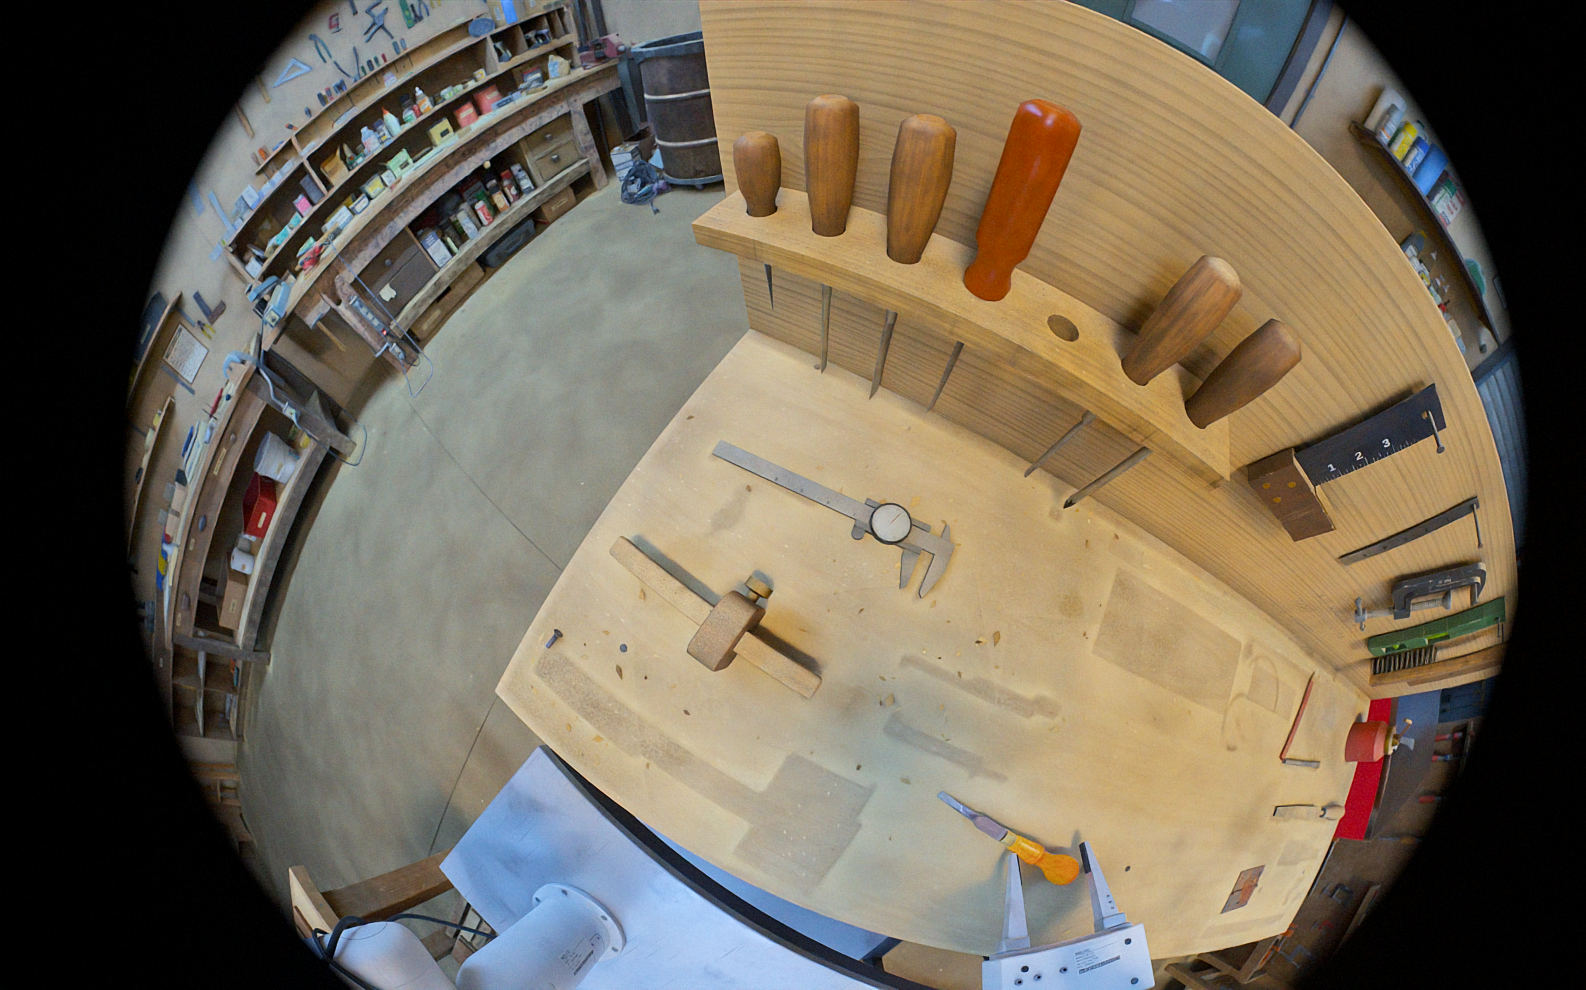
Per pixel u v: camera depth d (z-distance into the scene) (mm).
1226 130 79
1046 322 205
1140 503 329
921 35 121
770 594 308
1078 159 142
